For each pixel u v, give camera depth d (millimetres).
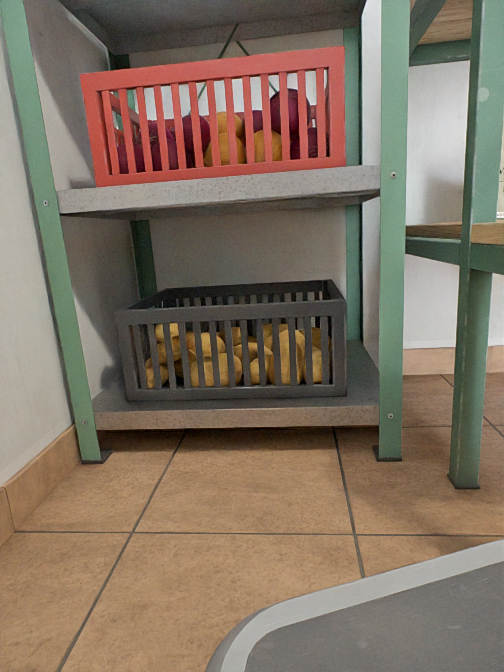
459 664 162
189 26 928
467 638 172
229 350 731
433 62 908
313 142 669
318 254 1046
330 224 1026
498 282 1023
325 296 963
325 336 707
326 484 652
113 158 668
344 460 716
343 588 200
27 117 622
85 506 639
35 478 644
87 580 498
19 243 642
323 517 579
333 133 632
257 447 779
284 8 880
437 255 656
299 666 165
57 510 634
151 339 741
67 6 767
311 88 958
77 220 817
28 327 655
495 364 1064
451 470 634
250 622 186
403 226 611
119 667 394
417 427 813
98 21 881
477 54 490
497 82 489
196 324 726
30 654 412
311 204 1009
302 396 736
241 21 922
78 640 423
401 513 576
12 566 528
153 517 603
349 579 474
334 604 192
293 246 1047
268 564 503
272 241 1049
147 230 1063
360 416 691
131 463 753
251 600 456
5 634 436
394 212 607
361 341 1068
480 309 553
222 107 985
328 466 701
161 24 911
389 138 584
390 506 592
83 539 568
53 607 464
